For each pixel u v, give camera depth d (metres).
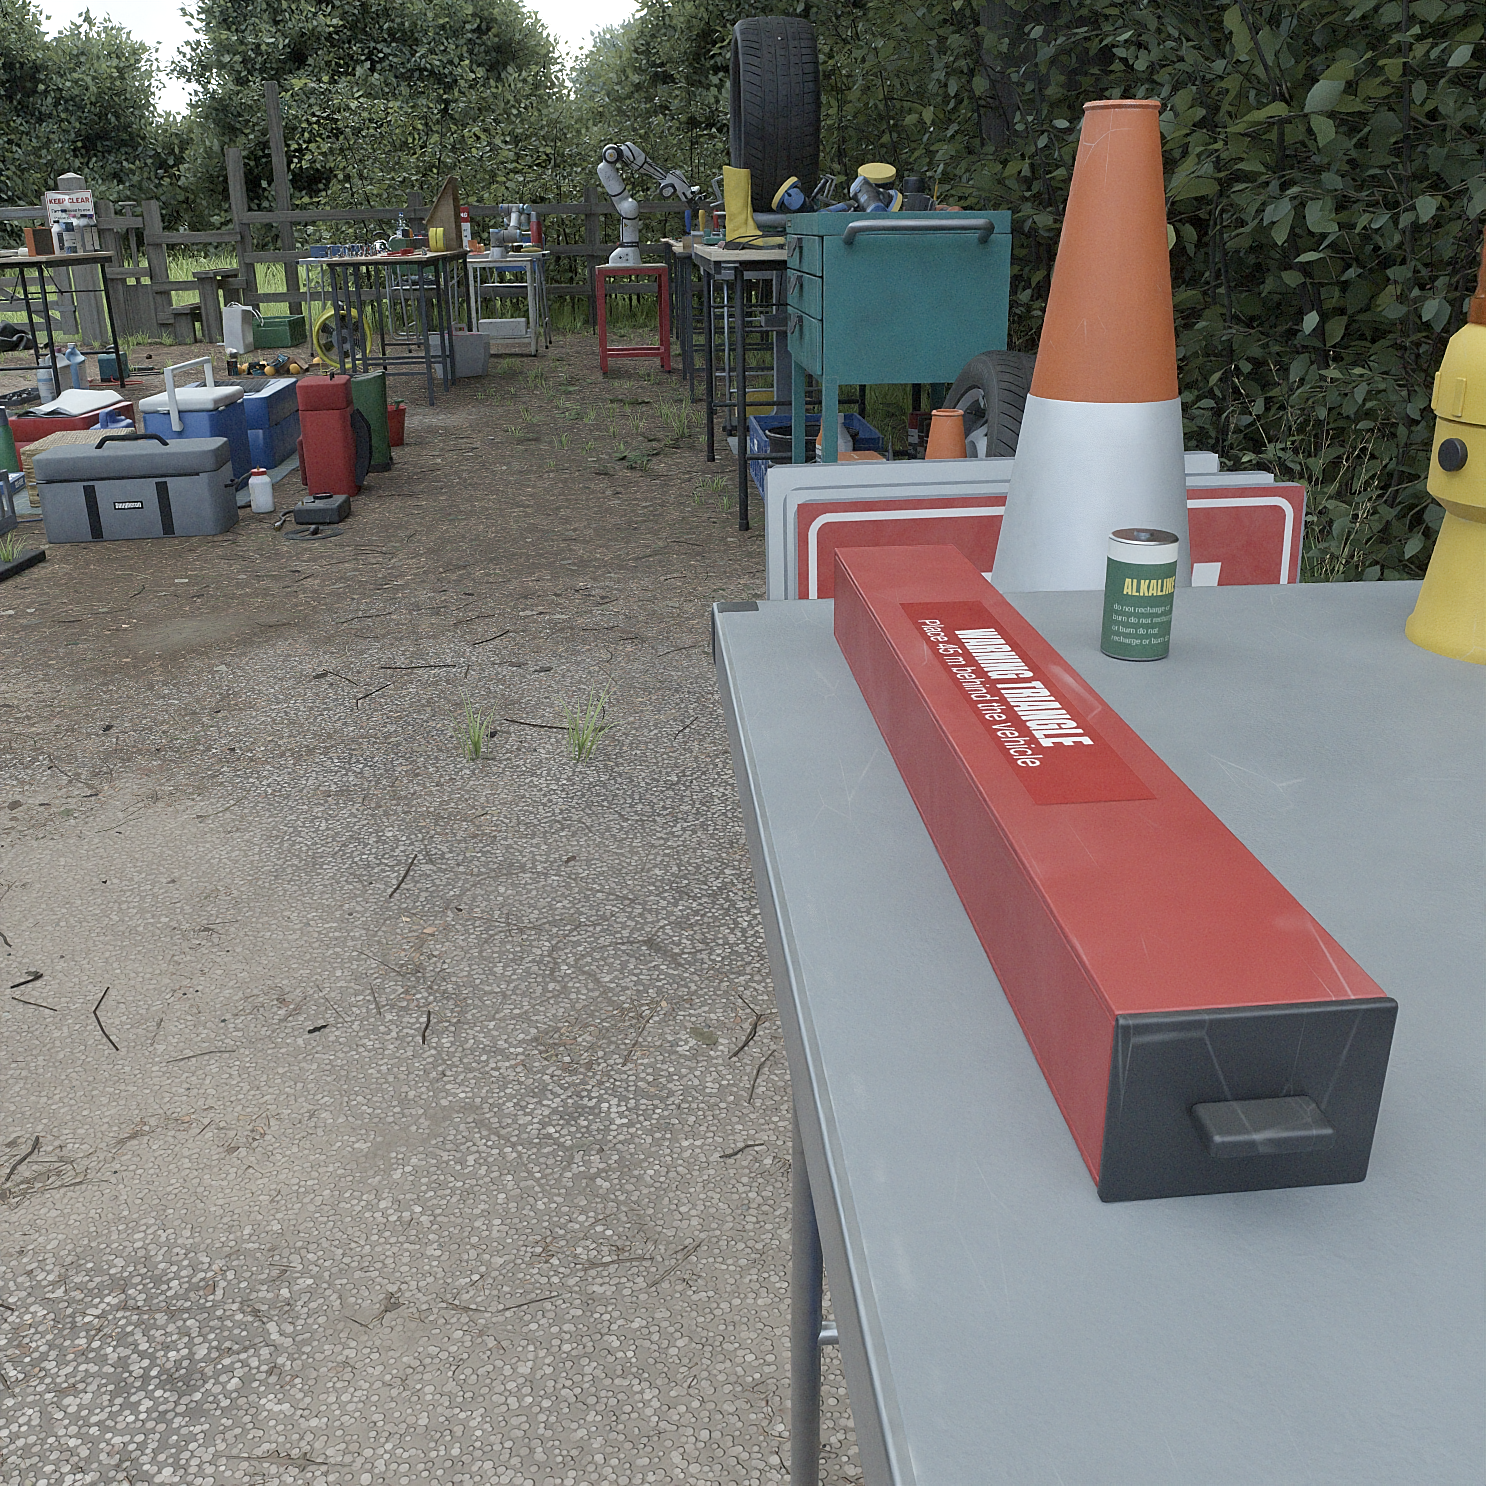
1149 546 0.647
